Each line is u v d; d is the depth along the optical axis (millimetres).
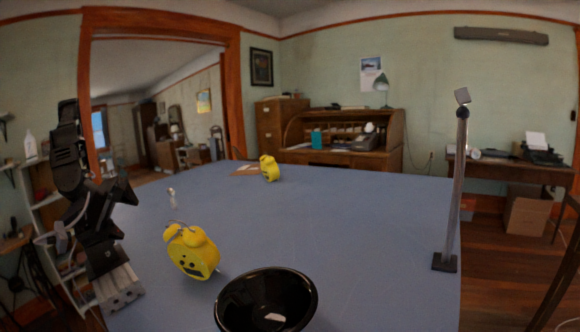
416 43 2203
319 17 2557
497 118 2070
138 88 4818
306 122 2755
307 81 2905
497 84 1967
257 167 1453
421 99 2376
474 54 1978
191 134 4528
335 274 473
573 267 386
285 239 615
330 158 2171
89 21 712
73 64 727
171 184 1159
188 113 4395
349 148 2228
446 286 409
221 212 787
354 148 2080
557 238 1618
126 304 297
